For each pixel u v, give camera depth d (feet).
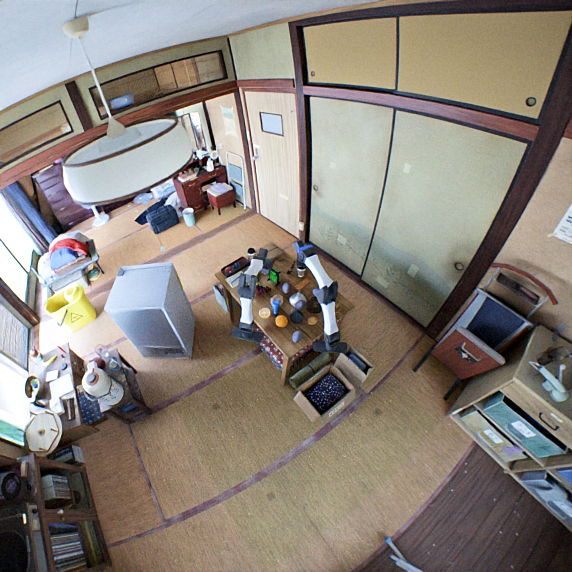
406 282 5.714
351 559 2.493
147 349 7.248
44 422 5.255
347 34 4.138
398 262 5.777
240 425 5.466
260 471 4.477
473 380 3.748
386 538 2.517
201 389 6.502
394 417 4.295
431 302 5.061
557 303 1.958
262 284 5.972
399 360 5.373
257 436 5.138
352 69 4.577
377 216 5.911
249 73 7.637
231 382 6.437
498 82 2.086
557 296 2.104
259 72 7.206
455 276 4.201
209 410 5.980
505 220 2.770
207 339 7.720
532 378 1.977
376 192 5.730
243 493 4.189
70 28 1.794
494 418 2.566
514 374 2.207
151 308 5.736
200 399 6.281
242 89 8.395
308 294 5.356
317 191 7.905
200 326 8.168
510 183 2.530
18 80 3.353
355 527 2.925
